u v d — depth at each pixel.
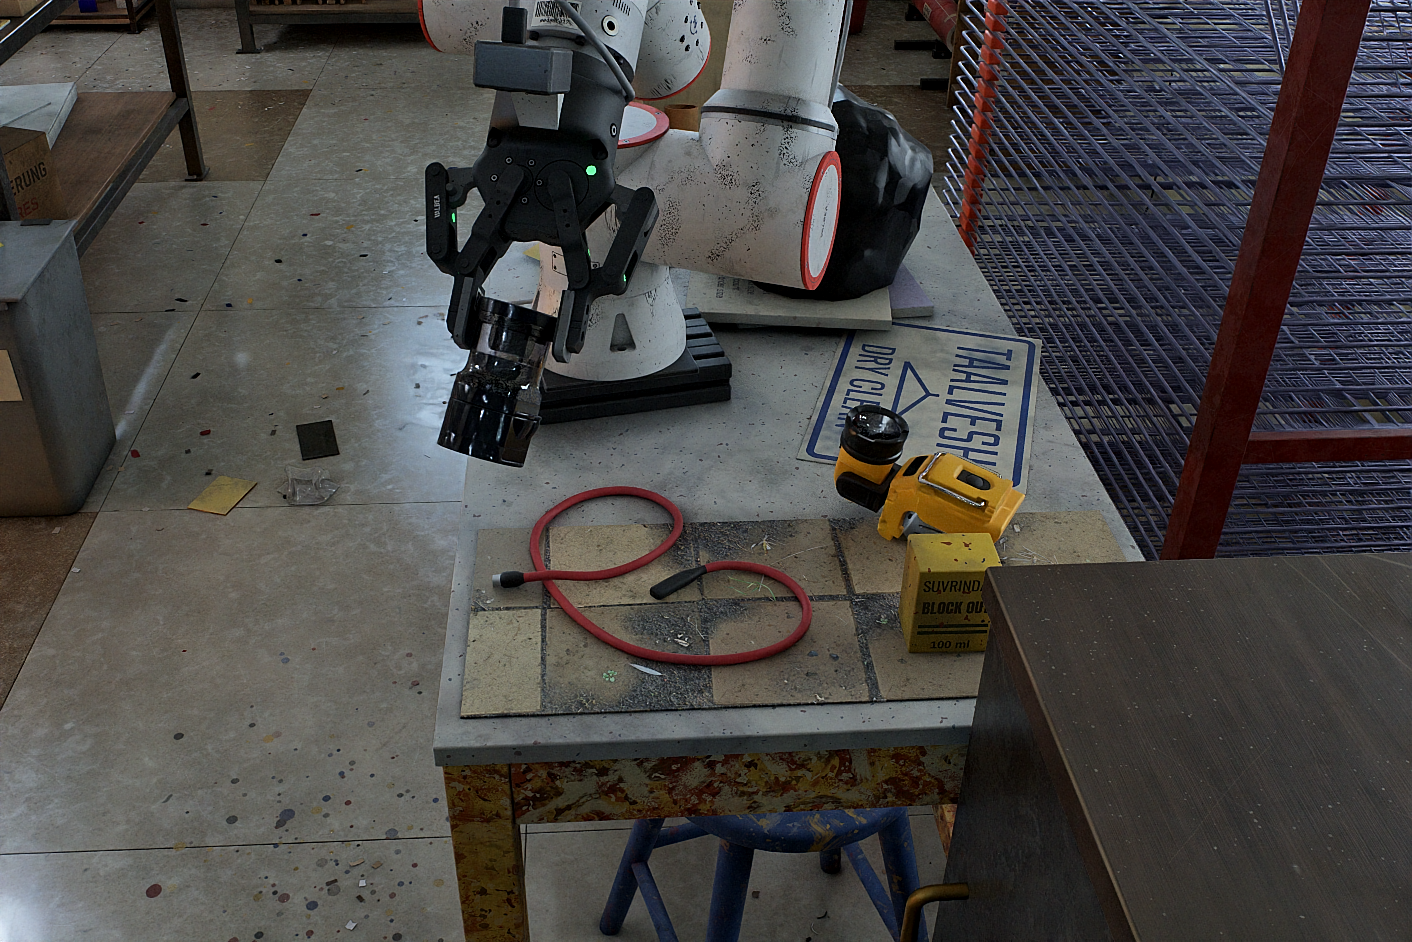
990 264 3.397
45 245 2.324
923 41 4.907
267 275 3.263
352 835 1.835
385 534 2.405
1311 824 0.642
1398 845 0.632
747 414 1.252
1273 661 0.739
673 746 0.908
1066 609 0.773
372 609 2.233
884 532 1.089
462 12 0.907
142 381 2.833
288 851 1.809
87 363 2.477
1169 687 0.720
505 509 1.119
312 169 3.837
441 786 1.913
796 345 1.365
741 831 1.283
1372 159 1.473
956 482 1.043
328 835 1.834
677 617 1.006
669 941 1.510
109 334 3.002
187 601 2.239
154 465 2.572
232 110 4.240
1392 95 1.176
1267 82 1.288
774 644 0.972
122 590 2.259
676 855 1.819
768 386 1.295
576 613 0.996
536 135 0.767
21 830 1.827
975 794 0.863
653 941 1.704
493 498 1.131
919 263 1.533
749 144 1.082
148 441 2.641
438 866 1.795
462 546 1.076
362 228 3.503
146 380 2.837
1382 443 1.363
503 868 0.969
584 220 0.771
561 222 0.759
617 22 0.770
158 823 1.844
